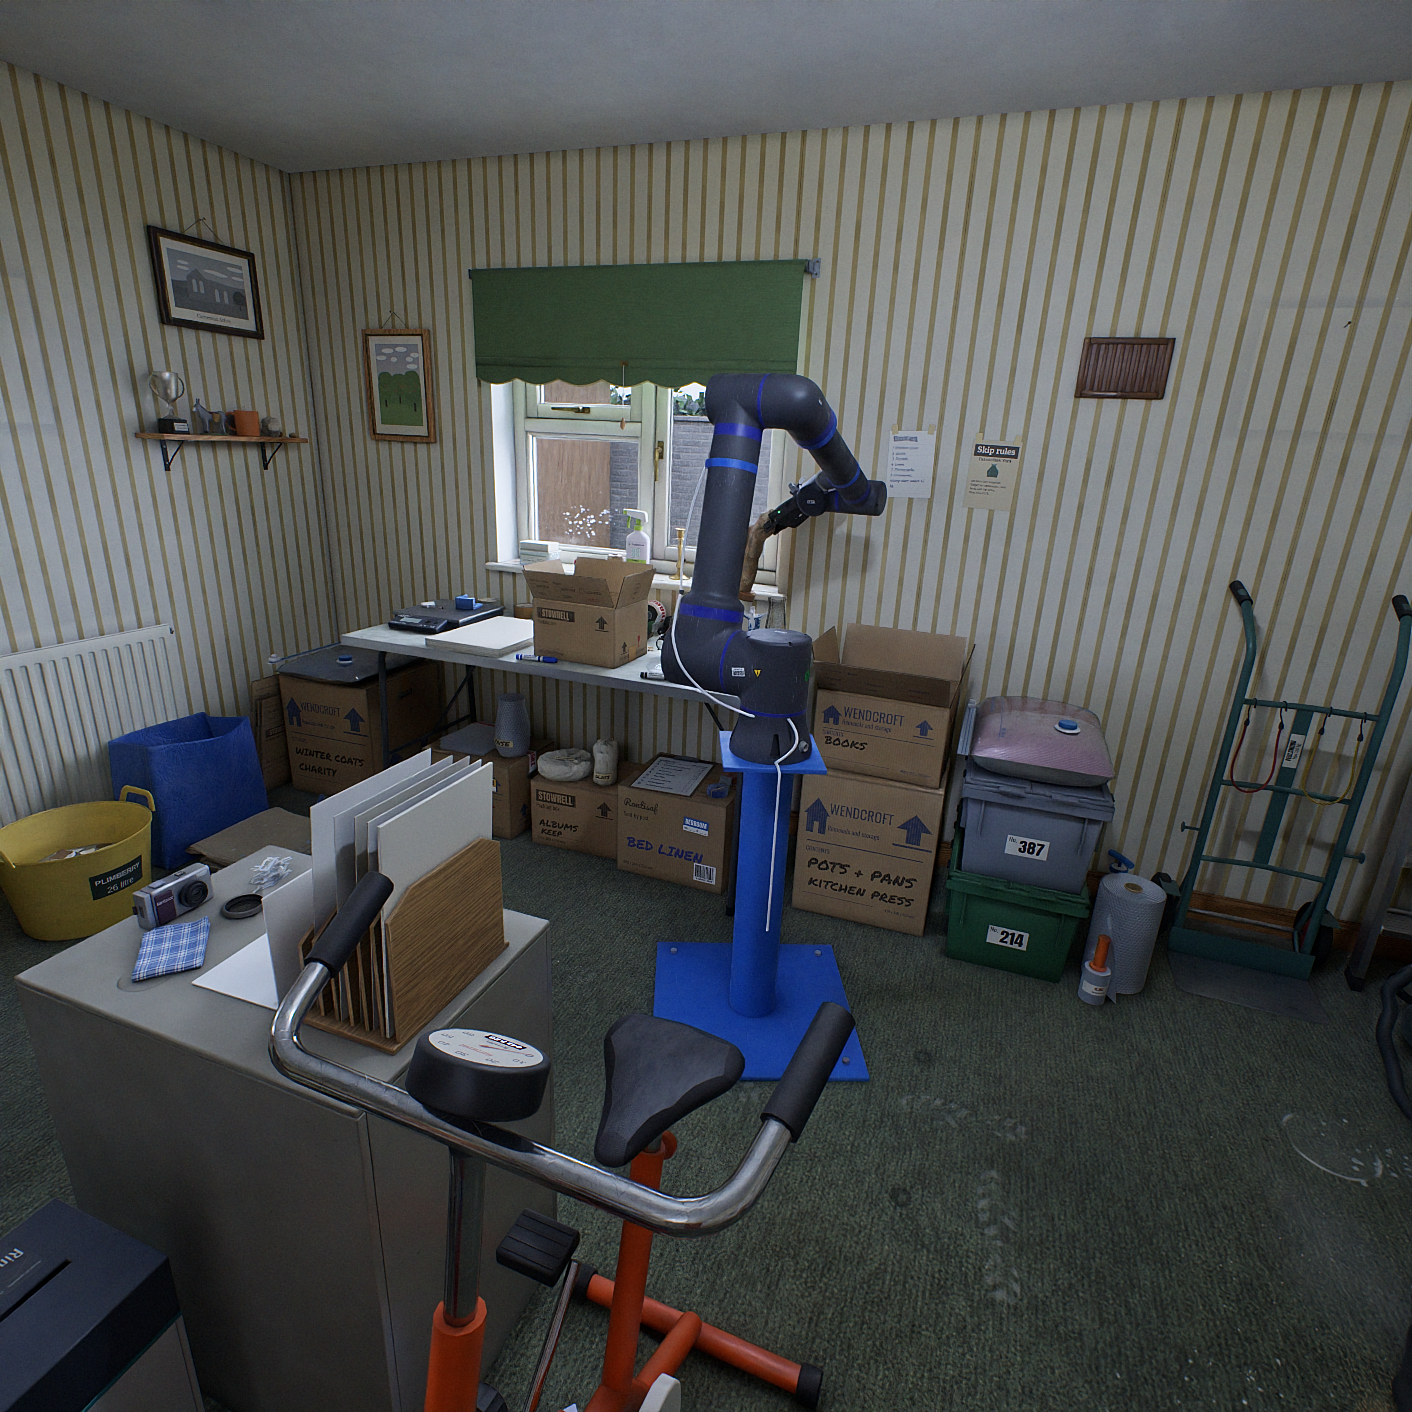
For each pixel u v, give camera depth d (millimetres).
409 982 966
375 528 3402
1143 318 2250
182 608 2930
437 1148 1042
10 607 2416
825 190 2439
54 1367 884
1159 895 2215
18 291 2316
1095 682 2567
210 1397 1221
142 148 2570
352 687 3020
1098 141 2173
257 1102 943
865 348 2526
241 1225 1038
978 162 2282
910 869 2424
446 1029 607
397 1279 1002
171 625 2900
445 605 3068
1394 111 1955
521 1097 551
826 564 2765
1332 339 2119
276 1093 923
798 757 1821
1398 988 1972
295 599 3397
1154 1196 1638
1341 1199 1651
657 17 1815
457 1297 592
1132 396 2302
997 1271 1471
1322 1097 1920
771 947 2019
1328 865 2480
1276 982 2337
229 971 1090
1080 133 2182
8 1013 1983
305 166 2981
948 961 2367
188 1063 972
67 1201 1517
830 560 2756
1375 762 2358
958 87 2087
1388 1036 1936
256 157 2906
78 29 2005
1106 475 2392
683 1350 1225
